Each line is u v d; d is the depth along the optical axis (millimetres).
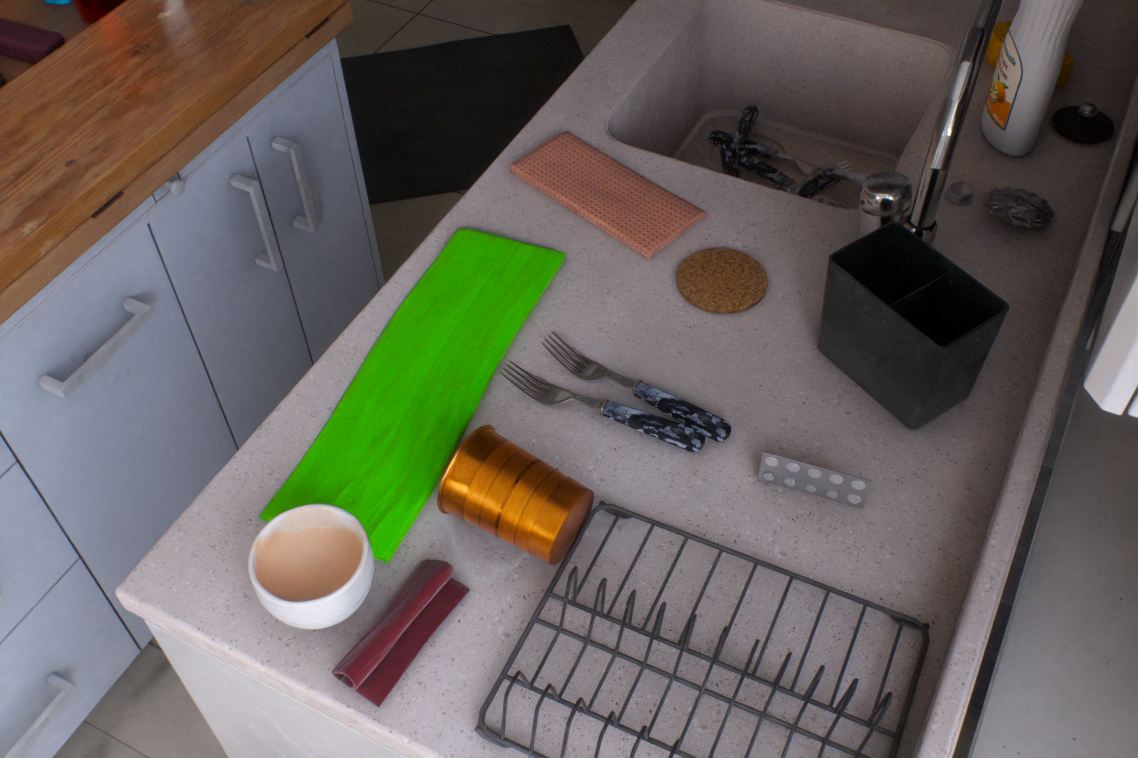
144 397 1557
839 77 1448
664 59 1370
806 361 1027
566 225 1155
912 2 1419
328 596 799
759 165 1440
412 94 2837
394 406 995
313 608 799
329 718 845
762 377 1015
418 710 813
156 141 1375
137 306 1448
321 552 875
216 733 1057
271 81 1531
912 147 1227
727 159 1367
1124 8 1401
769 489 934
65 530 1506
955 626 837
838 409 989
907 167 1205
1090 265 1030
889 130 1463
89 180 1313
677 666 803
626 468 951
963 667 773
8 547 1420
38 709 1579
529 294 1080
